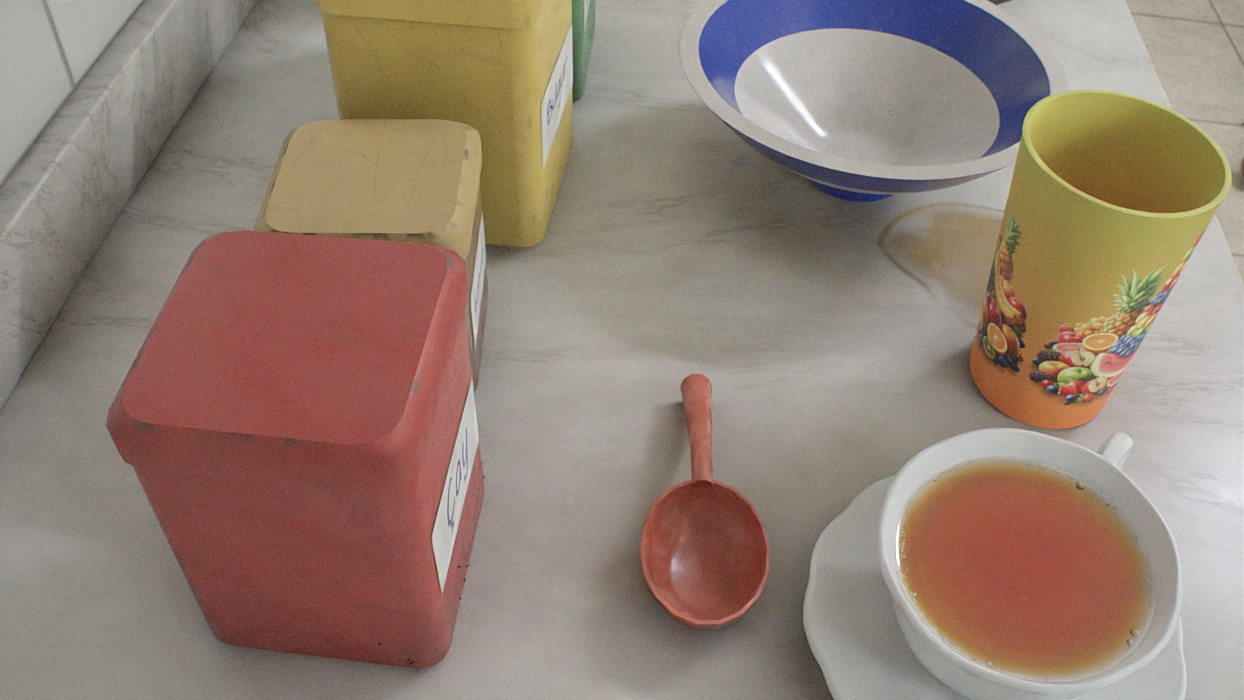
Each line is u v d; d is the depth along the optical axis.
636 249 0.565
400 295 0.356
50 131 0.523
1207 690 0.406
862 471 0.474
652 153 0.619
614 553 0.443
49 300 0.513
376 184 0.442
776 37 0.615
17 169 0.502
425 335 0.345
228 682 0.399
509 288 0.543
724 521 0.443
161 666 0.402
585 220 0.579
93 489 0.455
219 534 0.351
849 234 0.577
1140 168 0.462
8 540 0.436
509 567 0.437
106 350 0.508
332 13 0.473
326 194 0.437
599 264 0.556
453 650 0.412
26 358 0.497
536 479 0.466
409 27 0.475
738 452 0.479
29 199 0.489
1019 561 0.383
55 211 0.511
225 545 0.355
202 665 0.403
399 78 0.495
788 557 0.444
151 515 0.447
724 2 0.596
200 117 0.634
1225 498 0.468
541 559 0.440
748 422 0.490
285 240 0.373
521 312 0.532
